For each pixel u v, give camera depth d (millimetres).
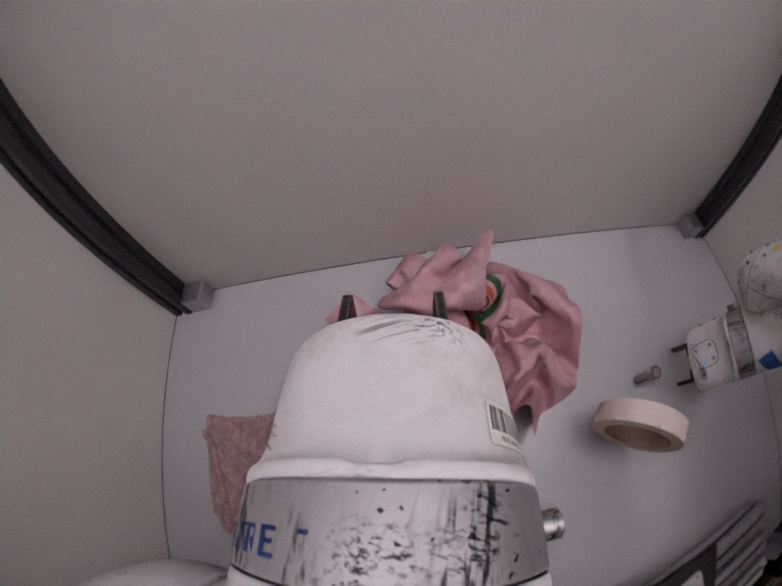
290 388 81
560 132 257
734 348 162
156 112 178
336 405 68
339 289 413
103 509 174
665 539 188
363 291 407
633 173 305
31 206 151
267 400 345
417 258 399
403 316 91
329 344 85
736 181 258
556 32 162
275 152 251
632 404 214
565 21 151
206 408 344
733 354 162
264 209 313
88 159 184
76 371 207
